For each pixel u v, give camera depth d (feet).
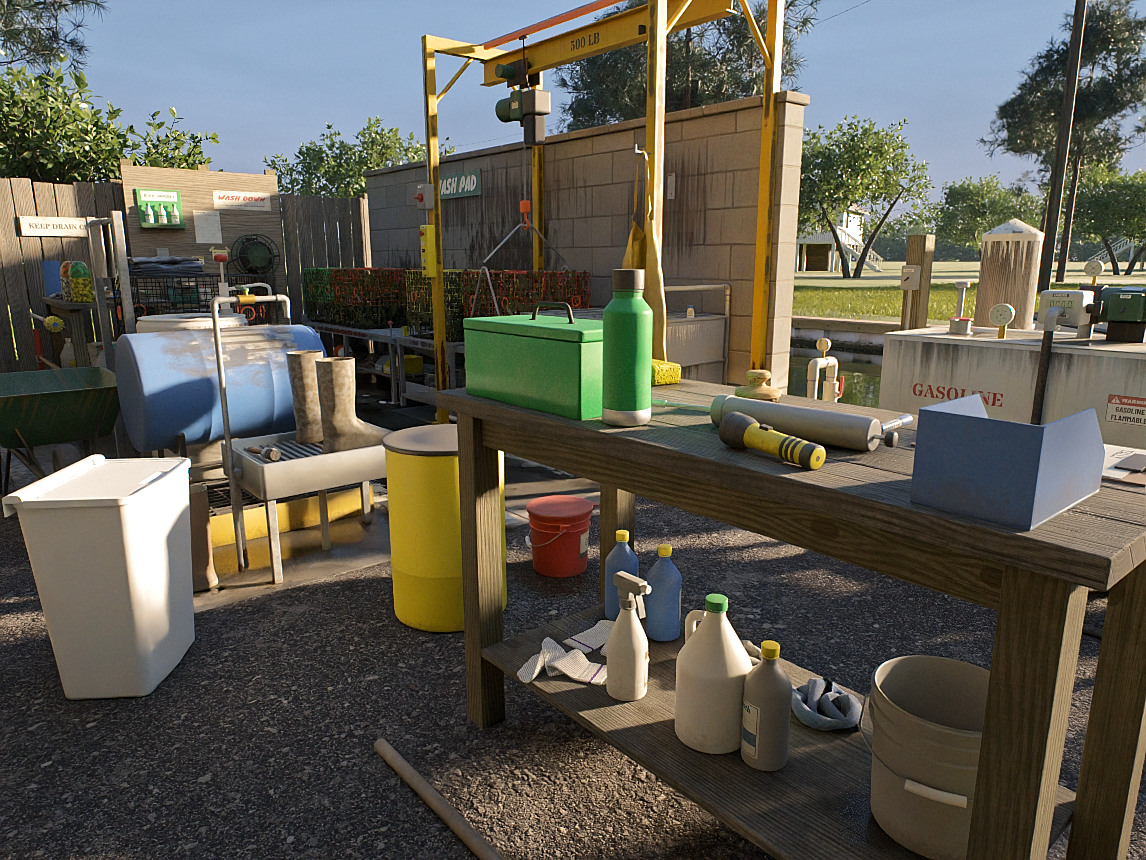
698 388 5.981
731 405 4.481
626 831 5.163
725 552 10.070
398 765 5.703
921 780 3.892
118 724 6.358
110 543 6.328
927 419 3.070
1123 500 3.200
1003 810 3.081
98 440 16.340
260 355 10.389
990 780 3.103
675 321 13.828
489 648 6.125
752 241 14.305
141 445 9.850
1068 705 3.024
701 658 4.741
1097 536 2.786
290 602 8.616
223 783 5.641
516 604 8.560
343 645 7.655
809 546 3.693
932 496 3.100
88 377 13.016
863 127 130.325
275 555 9.034
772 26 13.113
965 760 3.766
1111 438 7.995
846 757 4.781
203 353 9.957
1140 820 5.259
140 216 21.367
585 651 6.036
